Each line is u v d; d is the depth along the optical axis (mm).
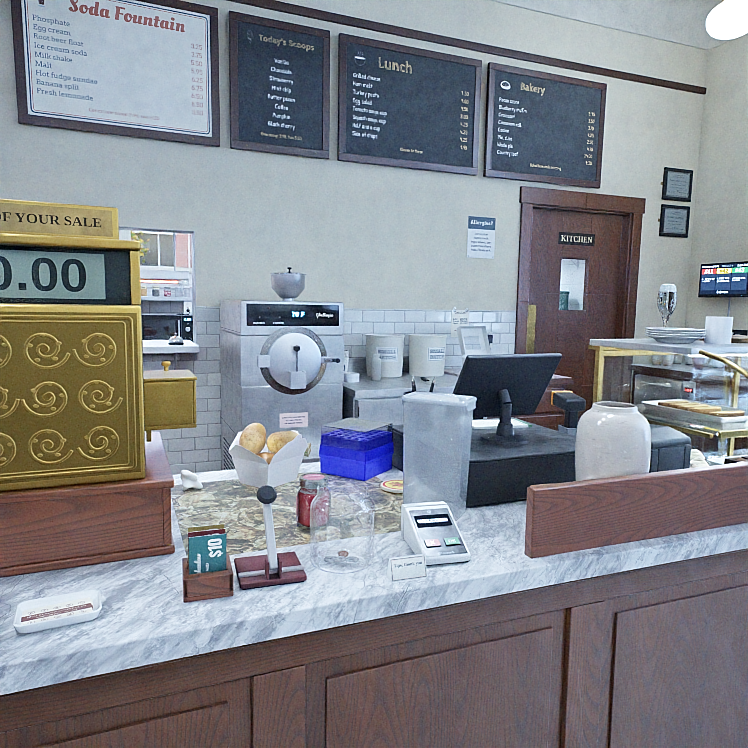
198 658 900
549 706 1186
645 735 1287
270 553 970
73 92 3215
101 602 906
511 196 4339
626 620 1231
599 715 1239
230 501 1359
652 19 4594
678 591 1287
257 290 3731
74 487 1009
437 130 4021
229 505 1333
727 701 1375
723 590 1333
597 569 1106
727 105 4723
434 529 1100
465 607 1072
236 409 3190
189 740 914
